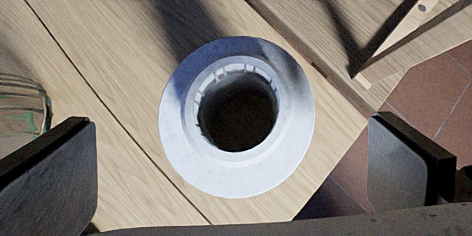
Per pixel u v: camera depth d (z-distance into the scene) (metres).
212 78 0.134
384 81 0.315
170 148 0.133
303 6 0.331
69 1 0.296
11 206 0.064
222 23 0.312
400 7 0.349
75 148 0.082
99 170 0.249
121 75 0.280
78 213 0.085
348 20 0.333
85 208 0.089
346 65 0.315
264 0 0.327
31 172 0.066
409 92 1.142
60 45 0.280
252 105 0.288
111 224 0.236
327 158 0.281
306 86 0.152
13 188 0.063
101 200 0.241
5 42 0.273
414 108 1.123
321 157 0.280
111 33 0.292
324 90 0.302
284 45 0.313
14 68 0.266
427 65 1.191
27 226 0.069
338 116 0.295
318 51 0.316
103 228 0.235
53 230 0.077
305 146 0.142
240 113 0.284
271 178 0.135
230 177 0.133
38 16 0.291
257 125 0.282
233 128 0.278
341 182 0.999
